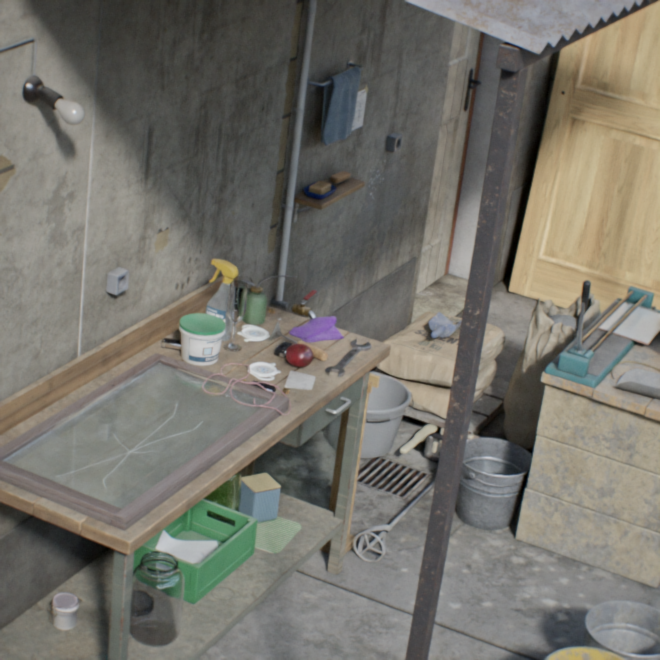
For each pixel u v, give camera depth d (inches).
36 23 161.76
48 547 193.74
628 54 298.36
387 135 250.89
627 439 220.12
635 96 299.55
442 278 319.64
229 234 213.50
